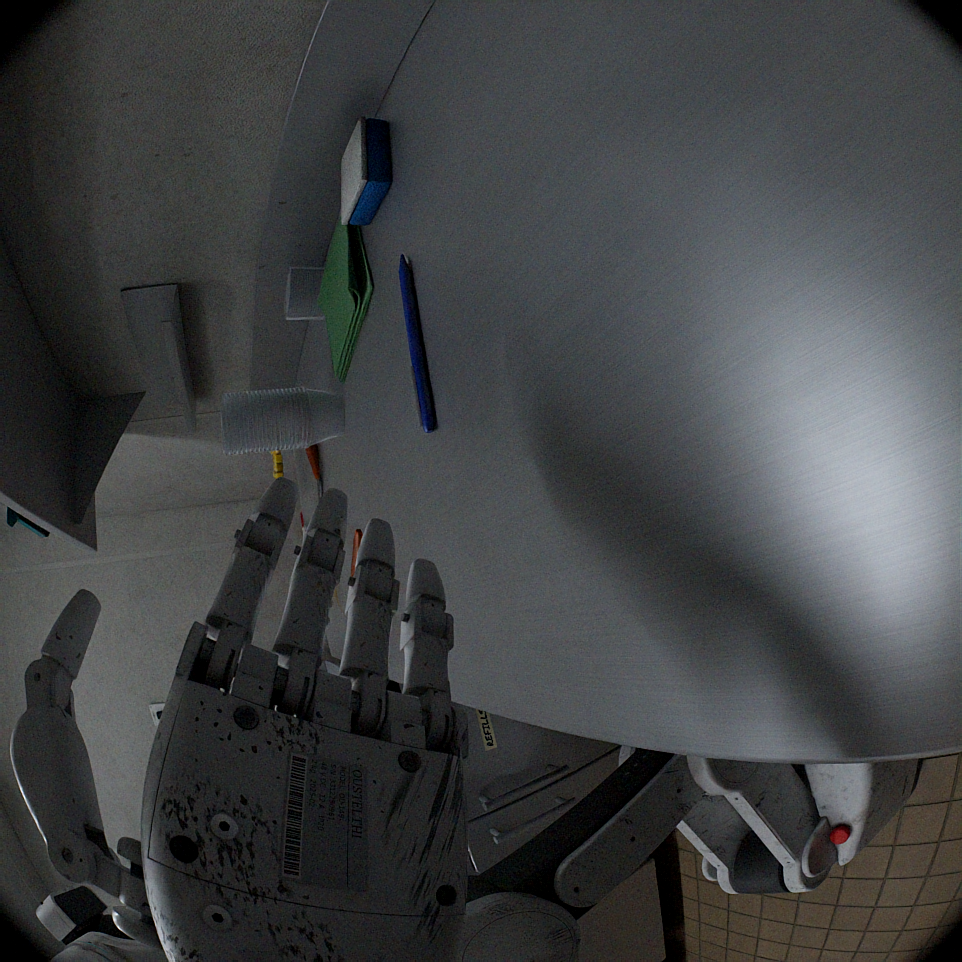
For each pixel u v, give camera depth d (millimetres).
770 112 79
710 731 130
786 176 84
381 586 141
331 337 509
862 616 85
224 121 313
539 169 174
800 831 431
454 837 82
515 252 199
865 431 83
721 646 128
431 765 96
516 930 286
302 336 749
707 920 941
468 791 895
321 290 515
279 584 1620
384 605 135
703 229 114
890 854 452
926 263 57
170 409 853
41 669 69
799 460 102
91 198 303
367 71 303
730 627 125
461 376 259
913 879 332
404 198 311
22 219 246
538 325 193
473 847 845
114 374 650
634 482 157
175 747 64
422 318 298
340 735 90
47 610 1087
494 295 220
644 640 158
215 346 714
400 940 54
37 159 191
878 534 82
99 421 676
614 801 465
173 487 1293
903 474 74
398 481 370
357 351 446
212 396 873
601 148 140
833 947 425
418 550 348
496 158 200
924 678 65
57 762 52
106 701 1119
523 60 164
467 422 258
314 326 665
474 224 227
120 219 362
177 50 190
